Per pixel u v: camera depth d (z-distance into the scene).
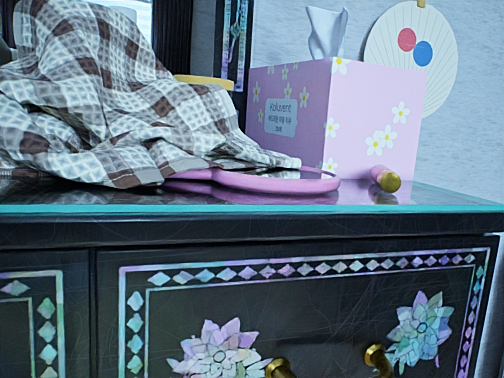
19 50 0.436
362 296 0.360
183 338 0.304
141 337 0.292
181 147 0.374
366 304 0.363
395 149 0.501
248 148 0.437
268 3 0.698
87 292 0.271
